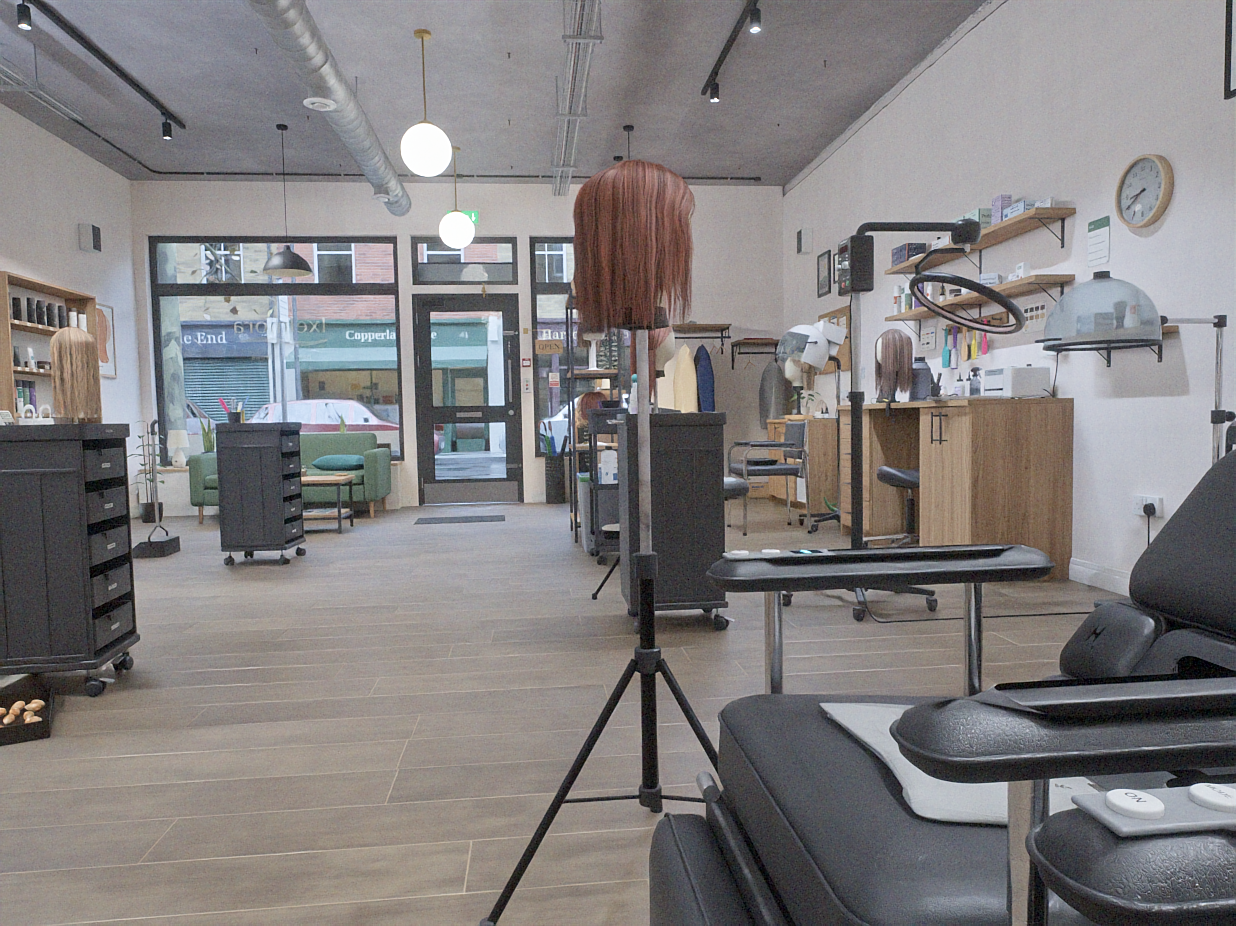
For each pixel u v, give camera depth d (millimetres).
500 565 4932
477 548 5605
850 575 1095
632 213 1355
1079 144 4073
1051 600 3745
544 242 8629
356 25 5023
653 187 1363
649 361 3848
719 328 8637
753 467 5963
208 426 8168
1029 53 4453
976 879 635
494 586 4311
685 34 5227
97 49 5272
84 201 7236
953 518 4314
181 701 2605
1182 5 3419
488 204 8444
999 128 4751
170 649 3216
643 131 6985
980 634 1149
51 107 5578
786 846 767
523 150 7416
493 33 5162
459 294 8463
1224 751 525
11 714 2422
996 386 4368
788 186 8647
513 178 8269
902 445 5378
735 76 5890
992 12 4792
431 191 8380
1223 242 3248
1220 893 358
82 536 2626
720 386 8794
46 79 5709
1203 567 987
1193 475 3425
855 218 6849
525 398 8590
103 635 2731
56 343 4556
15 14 4807
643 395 1456
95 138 6890
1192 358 3415
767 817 828
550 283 8646
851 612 3595
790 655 2971
